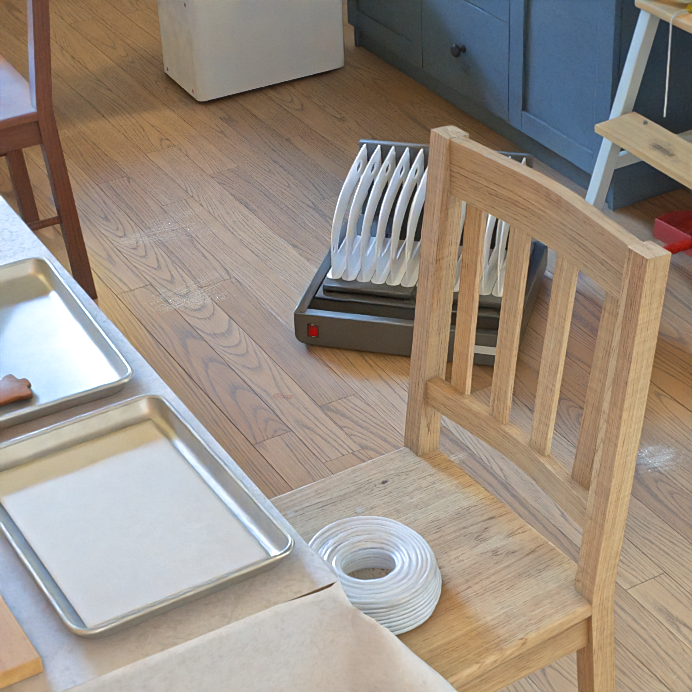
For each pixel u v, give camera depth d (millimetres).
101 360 1949
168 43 4448
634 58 3451
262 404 3201
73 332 2004
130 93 4456
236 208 3880
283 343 3381
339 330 3325
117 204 3919
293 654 1626
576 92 3764
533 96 3925
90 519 1694
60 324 2021
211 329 3437
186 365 3326
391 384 3242
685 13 3315
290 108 4336
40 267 2115
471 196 2061
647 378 1877
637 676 2546
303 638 1624
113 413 1830
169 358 3350
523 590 2041
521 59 3908
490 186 2024
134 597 1591
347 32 4758
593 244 1881
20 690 1496
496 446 2150
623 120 3473
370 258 3413
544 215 1959
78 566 1632
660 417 3116
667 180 3848
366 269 3390
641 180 3805
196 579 1610
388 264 3426
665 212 3787
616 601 2691
